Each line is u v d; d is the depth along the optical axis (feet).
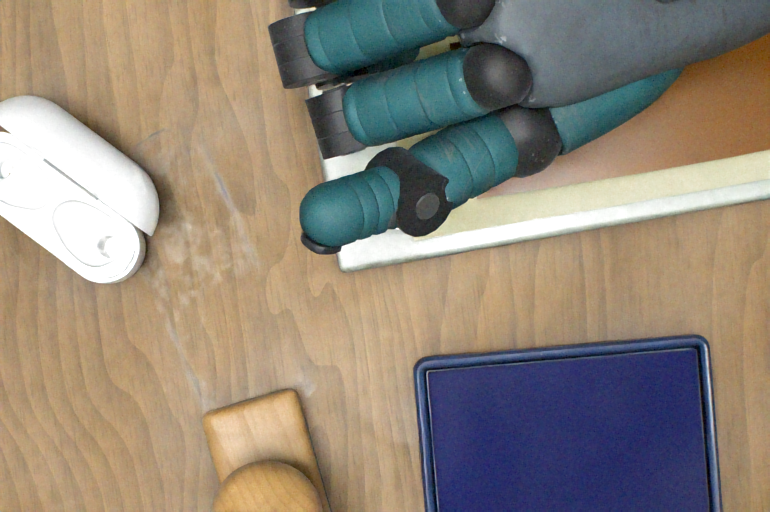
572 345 2.038
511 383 2.034
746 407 2.053
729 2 1.642
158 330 2.091
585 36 1.585
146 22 2.090
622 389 2.027
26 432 2.101
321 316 2.080
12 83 2.099
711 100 2.033
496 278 2.069
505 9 1.569
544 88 1.594
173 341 2.090
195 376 2.089
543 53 1.578
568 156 2.043
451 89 1.601
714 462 2.020
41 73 2.097
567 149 1.674
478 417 2.036
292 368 2.083
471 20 1.581
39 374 2.099
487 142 1.644
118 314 2.094
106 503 2.096
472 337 2.071
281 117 2.082
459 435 2.038
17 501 2.102
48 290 2.098
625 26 1.598
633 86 1.651
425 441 2.038
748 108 2.031
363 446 2.078
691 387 2.022
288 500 1.843
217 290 2.087
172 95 2.089
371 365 2.077
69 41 2.095
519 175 1.677
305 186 2.081
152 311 2.091
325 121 1.672
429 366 2.039
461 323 2.071
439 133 1.659
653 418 2.025
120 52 2.092
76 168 1.933
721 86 2.033
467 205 2.052
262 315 2.084
